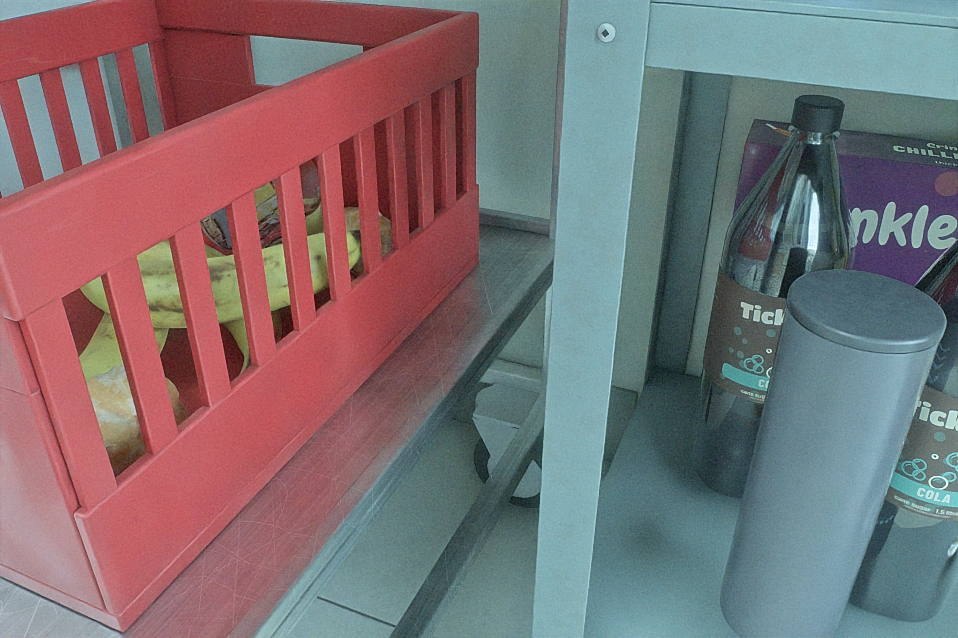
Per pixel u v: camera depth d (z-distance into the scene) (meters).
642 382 0.849
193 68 0.682
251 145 0.365
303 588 0.369
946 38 0.291
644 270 0.787
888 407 0.397
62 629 0.353
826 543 0.445
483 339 0.543
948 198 0.567
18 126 0.573
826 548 0.446
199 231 0.346
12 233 0.261
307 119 0.401
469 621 0.720
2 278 0.262
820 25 0.306
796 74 0.318
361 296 0.492
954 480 0.470
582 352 0.418
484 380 0.816
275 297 0.476
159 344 0.500
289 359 0.431
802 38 0.311
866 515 0.438
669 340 0.805
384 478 0.429
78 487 0.313
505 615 0.726
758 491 0.462
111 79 0.946
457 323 0.585
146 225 0.315
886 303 0.408
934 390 0.453
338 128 0.429
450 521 0.827
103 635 0.351
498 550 0.793
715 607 0.562
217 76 0.676
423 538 0.807
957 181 0.560
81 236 0.287
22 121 0.575
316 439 0.470
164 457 0.353
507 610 0.730
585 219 0.382
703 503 0.652
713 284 0.765
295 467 0.449
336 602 0.738
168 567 0.371
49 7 0.715
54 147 0.751
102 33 0.617
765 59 0.320
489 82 0.759
